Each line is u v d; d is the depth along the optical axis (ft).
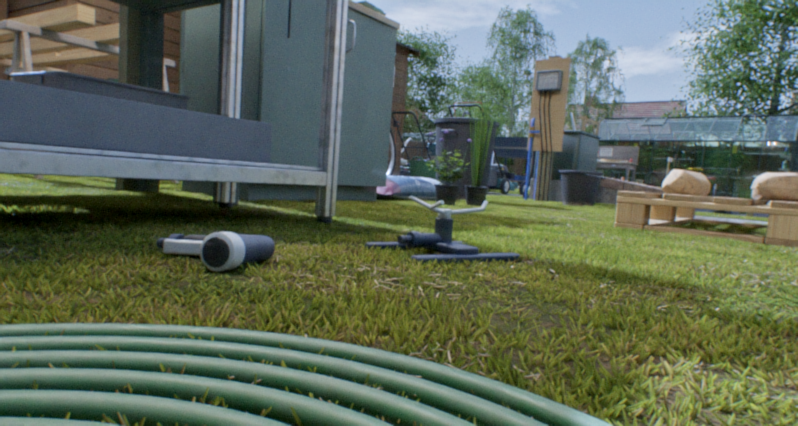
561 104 14.769
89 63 15.011
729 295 2.663
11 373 1.033
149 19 6.784
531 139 15.174
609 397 1.177
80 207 4.369
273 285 2.114
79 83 5.049
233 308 1.746
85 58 11.149
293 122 6.947
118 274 2.064
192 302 1.719
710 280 2.917
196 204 5.771
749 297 2.575
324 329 1.474
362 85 7.970
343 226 4.432
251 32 6.599
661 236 5.745
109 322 1.526
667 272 3.218
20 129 3.026
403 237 3.061
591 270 2.945
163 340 1.246
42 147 2.926
